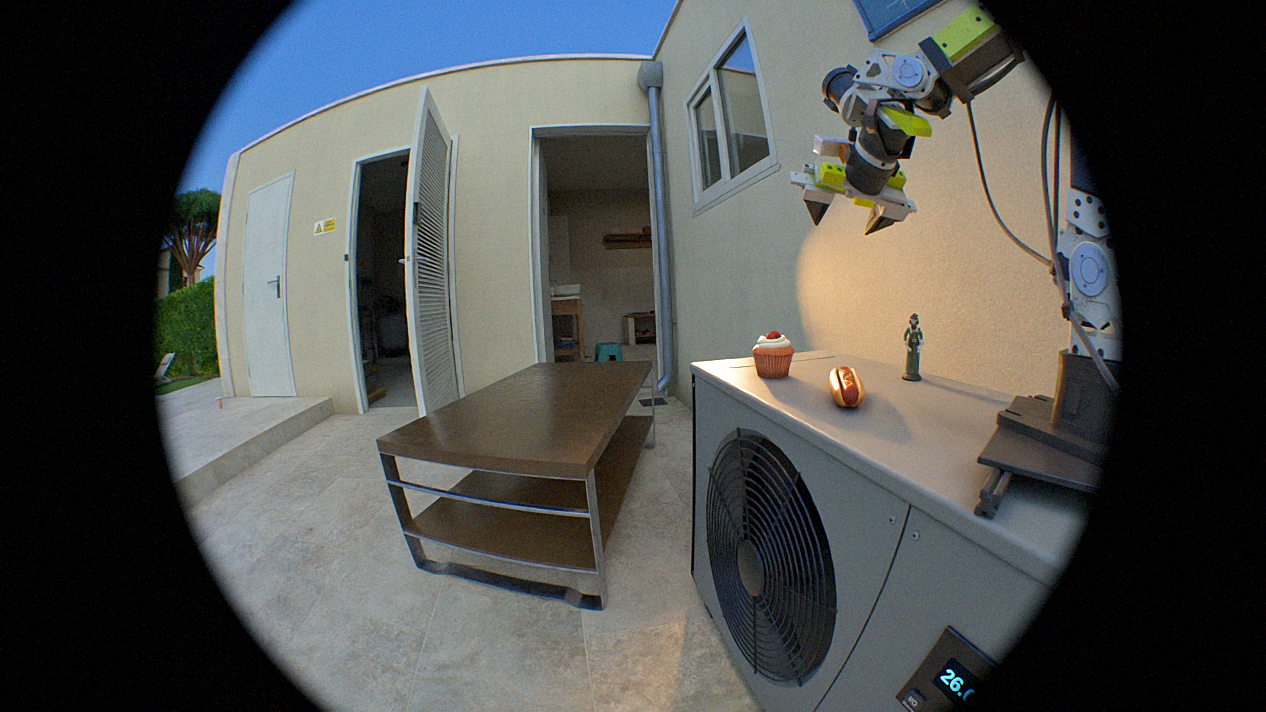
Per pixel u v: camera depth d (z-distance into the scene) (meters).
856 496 0.310
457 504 1.060
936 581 0.184
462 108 2.399
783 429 0.458
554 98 2.525
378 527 1.082
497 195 2.551
